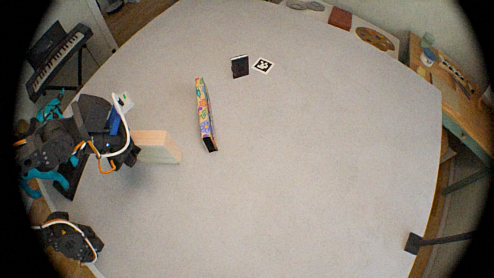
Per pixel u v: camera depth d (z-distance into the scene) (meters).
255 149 0.599
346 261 0.459
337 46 0.796
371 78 0.725
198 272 0.450
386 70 0.751
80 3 1.037
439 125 0.641
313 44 0.794
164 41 0.809
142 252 0.462
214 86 0.694
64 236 0.301
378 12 1.150
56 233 0.296
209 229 0.502
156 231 0.492
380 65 0.761
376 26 1.236
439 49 1.011
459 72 0.917
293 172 0.571
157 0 2.484
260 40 0.797
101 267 0.423
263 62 0.742
